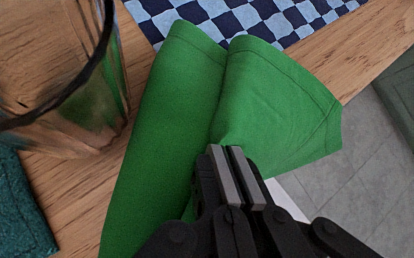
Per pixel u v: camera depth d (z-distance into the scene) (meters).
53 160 0.141
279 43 0.195
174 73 0.136
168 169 0.127
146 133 0.126
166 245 0.063
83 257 0.134
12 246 0.121
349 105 1.350
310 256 0.071
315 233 0.080
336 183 1.227
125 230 0.122
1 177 0.125
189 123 0.129
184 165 0.130
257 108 0.129
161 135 0.126
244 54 0.145
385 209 1.277
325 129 0.203
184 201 0.136
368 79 0.217
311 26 0.207
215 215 0.076
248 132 0.124
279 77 0.154
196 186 0.099
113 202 0.125
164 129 0.127
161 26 0.172
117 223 0.122
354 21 0.229
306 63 0.202
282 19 0.199
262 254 0.084
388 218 1.272
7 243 0.120
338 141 0.243
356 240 0.081
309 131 0.182
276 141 0.146
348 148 1.289
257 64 0.143
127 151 0.129
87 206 0.140
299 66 0.175
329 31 0.216
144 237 0.126
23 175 0.129
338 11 0.221
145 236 0.126
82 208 0.140
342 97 0.204
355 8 0.232
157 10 0.174
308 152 0.229
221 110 0.120
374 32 0.234
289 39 0.198
